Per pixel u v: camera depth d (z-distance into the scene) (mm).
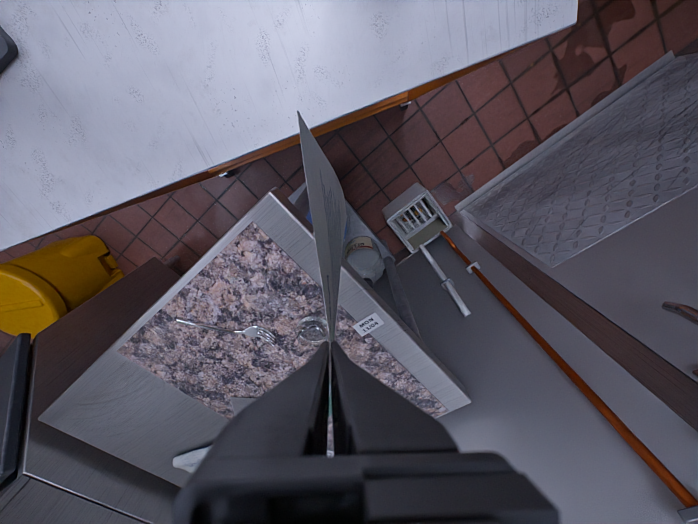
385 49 284
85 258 1277
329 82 298
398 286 939
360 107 309
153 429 643
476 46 281
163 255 1413
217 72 296
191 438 657
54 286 1122
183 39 284
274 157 1179
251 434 56
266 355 521
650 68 1006
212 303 467
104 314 939
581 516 389
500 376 604
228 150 333
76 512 639
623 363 475
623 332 506
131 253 1412
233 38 282
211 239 1365
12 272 1033
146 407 605
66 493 645
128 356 530
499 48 282
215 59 291
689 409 389
